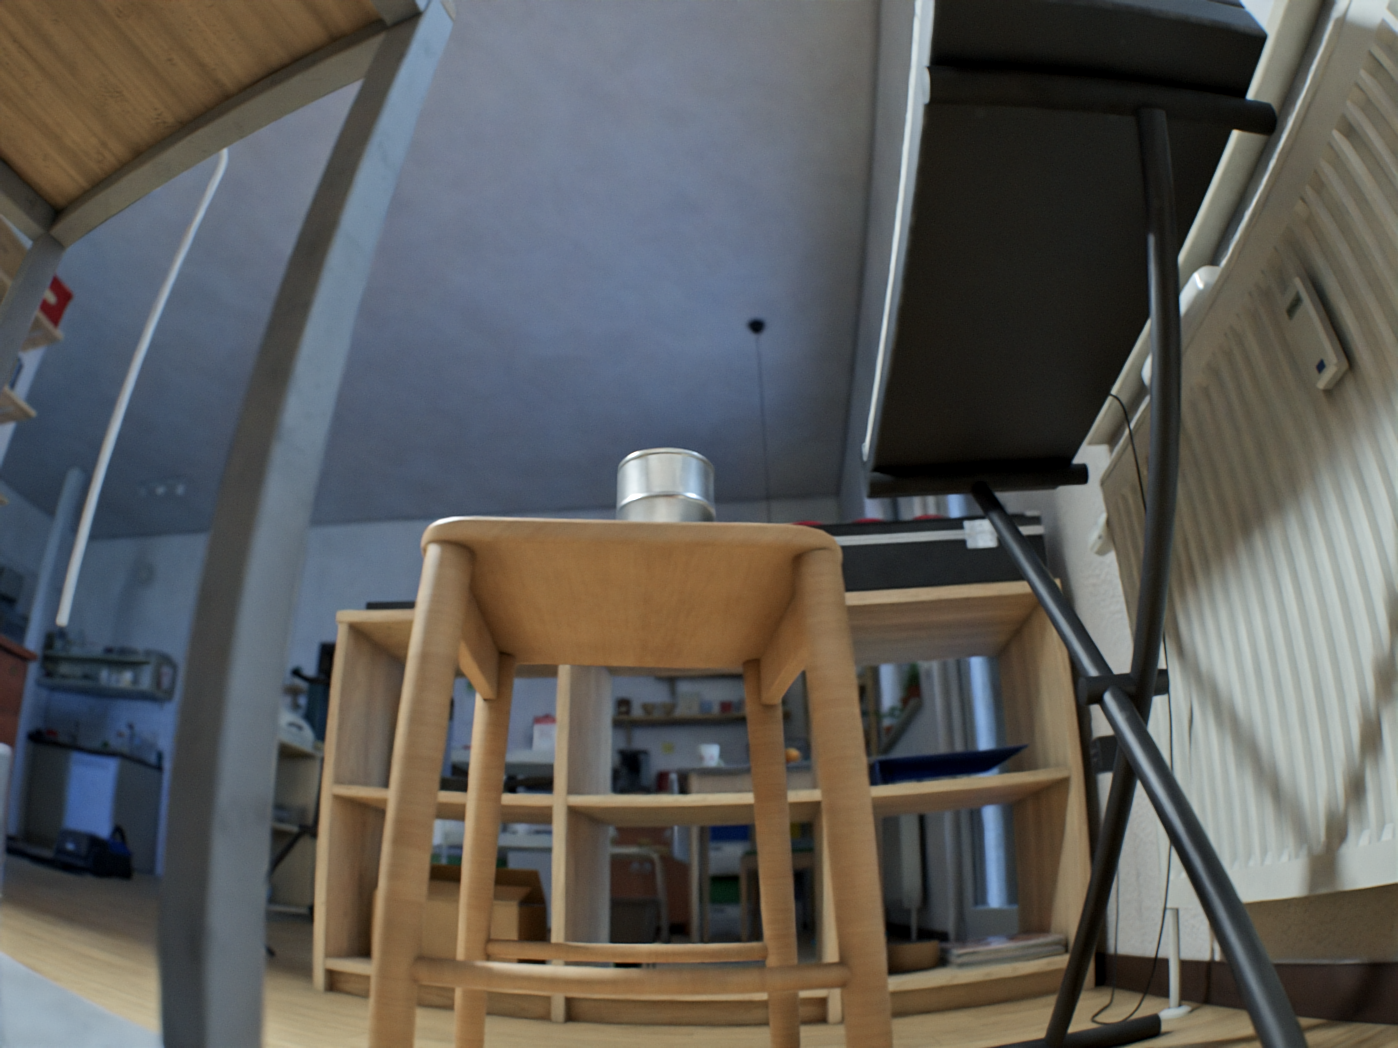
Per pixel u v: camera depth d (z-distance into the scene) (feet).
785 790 2.557
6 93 1.491
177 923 0.765
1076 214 2.077
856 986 1.479
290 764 11.404
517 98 9.992
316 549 21.328
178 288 12.807
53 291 8.352
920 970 4.289
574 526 1.890
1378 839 1.450
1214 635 2.496
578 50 9.330
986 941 4.534
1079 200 2.027
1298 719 1.925
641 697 18.689
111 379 15.078
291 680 19.274
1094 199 2.016
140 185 1.809
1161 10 1.432
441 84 9.672
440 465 18.886
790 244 12.637
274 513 1.002
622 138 10.709
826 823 1.676
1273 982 1.050
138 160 1.787
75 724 19.806
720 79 9.788
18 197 1.768
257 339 14.352
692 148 10.888
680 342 14.950
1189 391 2.613
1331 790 1.716
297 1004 3.579
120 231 11.303
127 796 17.286
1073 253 2.223
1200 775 2.578
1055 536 5.100
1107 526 3.795
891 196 9.893
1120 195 1.988
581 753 5.061
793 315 14.234
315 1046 2.666
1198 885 1.352
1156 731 2.984
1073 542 4.765
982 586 4.819
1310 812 1.800
